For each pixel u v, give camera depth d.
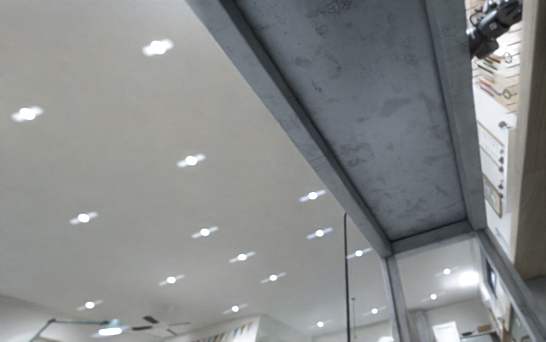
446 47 0.291
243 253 3.747
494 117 1.581
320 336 6.663
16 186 2.546
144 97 2.075
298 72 0.332
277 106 0.320
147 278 3.957
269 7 0.282
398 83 0.356
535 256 0.733
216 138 2.398
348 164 0.448
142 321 5.016
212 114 2.232
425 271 4.739
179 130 2.305
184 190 2.800
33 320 4.087
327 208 3.243
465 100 0.340
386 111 0.384
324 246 3.832
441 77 0.345
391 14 0.298
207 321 5.332
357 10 0.292
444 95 0.367
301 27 0.298
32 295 3.965
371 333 6.279
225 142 2.437
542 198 0.546
